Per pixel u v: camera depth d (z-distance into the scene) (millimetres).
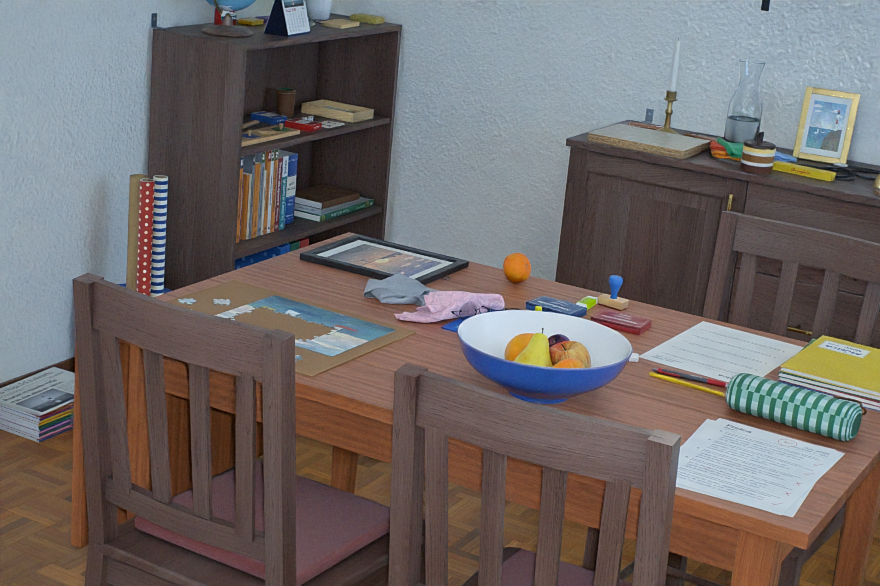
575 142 4343
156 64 4440
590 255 4410
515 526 3809
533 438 2043
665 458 1966
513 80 4924
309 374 2533
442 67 5042
